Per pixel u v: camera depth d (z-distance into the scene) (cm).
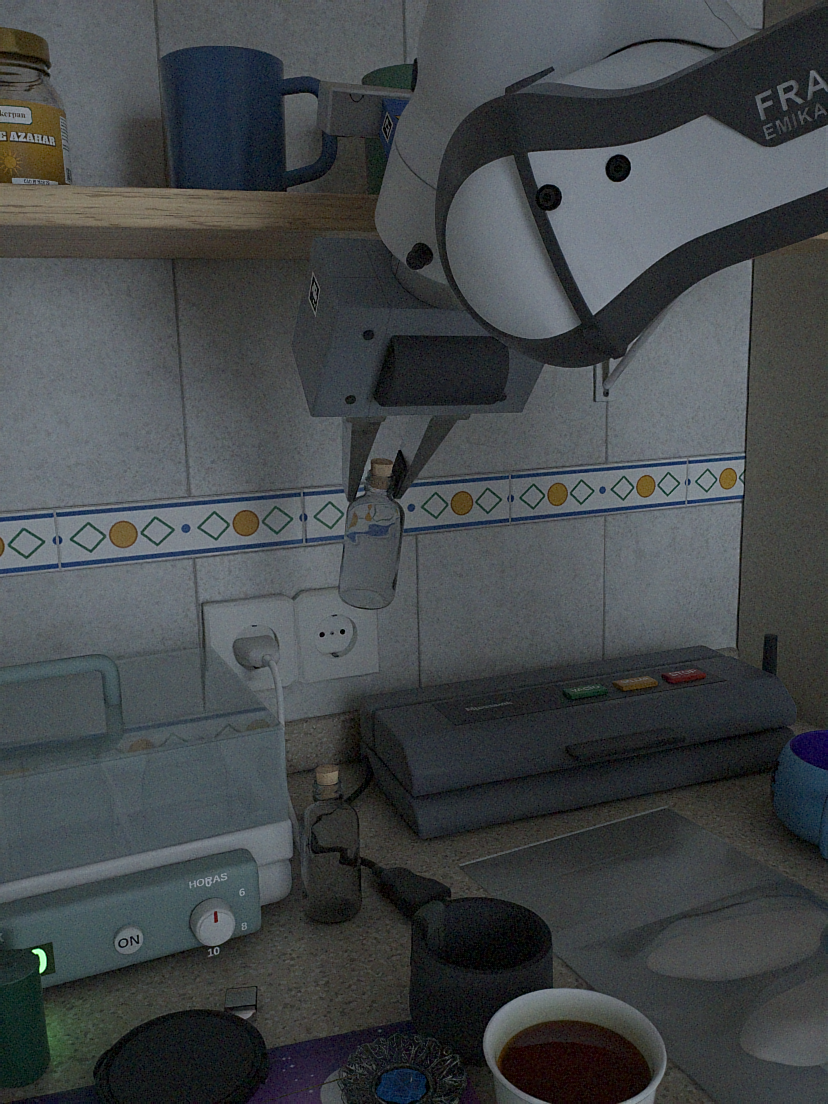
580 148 32.5
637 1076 46.2
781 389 97.8
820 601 95.9
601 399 95.4
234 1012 56.4
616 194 32.4
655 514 100.8
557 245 33.6
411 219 48.1
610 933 64.2
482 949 59.5
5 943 57.4
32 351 76.2
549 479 95.3
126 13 74.6
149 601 83.0
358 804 83.0
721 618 106.5
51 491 78.6
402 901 66.6
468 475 92.1
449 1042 52.7
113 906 59.6
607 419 96.8
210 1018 55.5
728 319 99.9
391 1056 53.5
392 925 65.7
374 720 84.8
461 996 52.1
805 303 93.8
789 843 74.9
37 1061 52.6
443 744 78.5
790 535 98.7
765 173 30.0
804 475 96.2
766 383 99.6
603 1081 46.0
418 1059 52.2
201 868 62.4
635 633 102.5
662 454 99.8
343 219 61.4
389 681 92.8
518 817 78.8
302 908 68.0
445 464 91.0
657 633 103.6
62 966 59.0
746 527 104.4
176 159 66.1
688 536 102.9
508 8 39.7
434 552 92.2
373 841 76.8
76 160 75.0
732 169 30.4
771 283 97.6
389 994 58.8
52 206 55.1
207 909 61.0
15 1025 51.4
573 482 96.4
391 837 77.3
